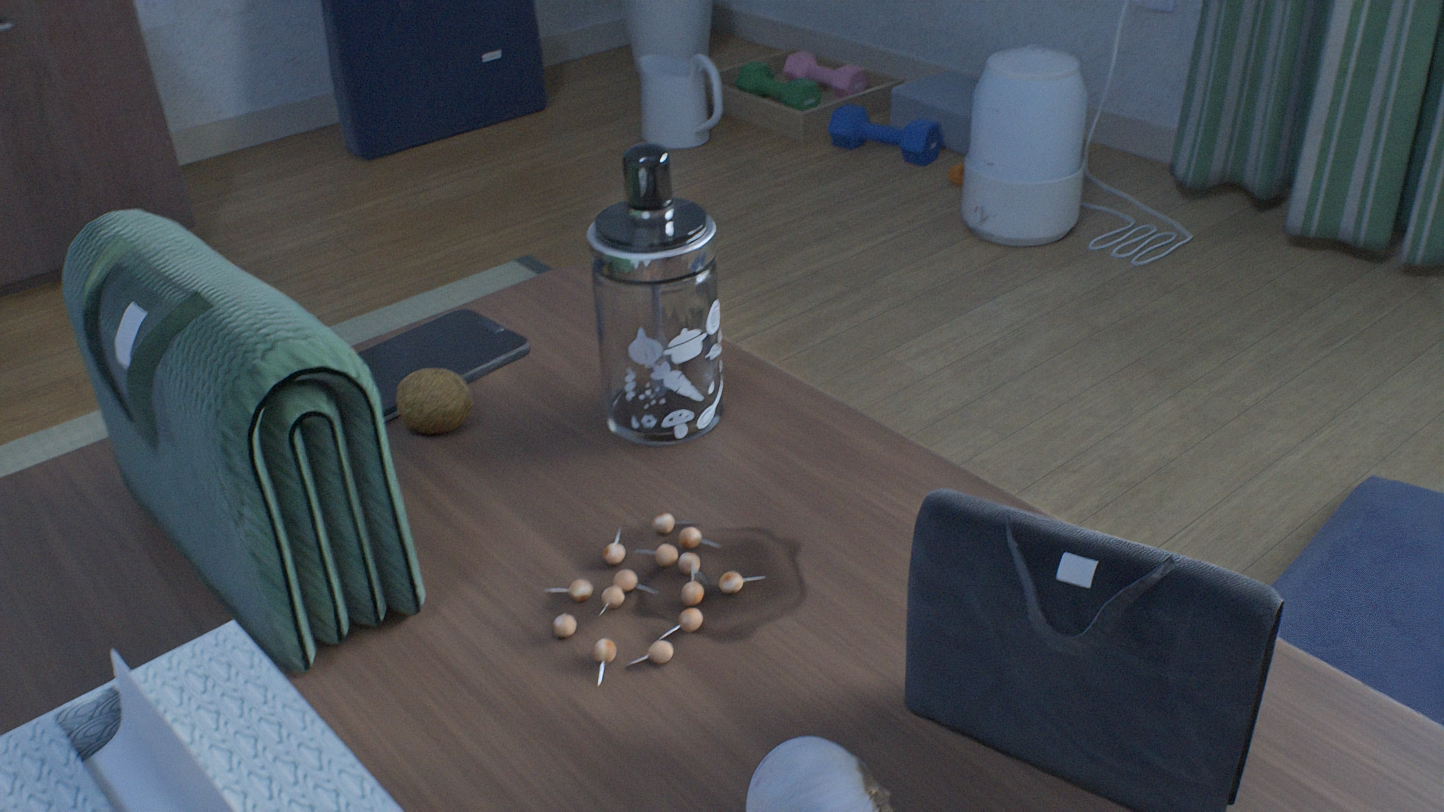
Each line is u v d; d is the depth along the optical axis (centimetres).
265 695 46.2
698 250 63.6
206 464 50.3
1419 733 49.7
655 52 253.5
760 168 213.1
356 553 53.6
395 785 49.5
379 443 54.7
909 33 241.3
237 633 49.2
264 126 231.8
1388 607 107.2
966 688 49.0
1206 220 188.8
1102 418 144.8
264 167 222.4
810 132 223.6
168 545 63.1
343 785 42.5
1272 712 50.9
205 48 220.5
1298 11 171.6
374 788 42.3
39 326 174.3
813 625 56.3
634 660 54.8
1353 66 163.3
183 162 224.8
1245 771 48.4
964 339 161.4
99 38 172.1
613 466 67.3
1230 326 161.6
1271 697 51.6
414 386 69.1
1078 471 136.2
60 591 60.4
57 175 175.3
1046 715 47.1
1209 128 185.2
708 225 65.3
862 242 187.0
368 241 194.1
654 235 63.3
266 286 54.3
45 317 176.6
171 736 42.6
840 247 185.8
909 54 243.3
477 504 64.9
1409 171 171.4
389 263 187.1
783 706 52.2
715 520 63.0
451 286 179.9
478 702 53.1
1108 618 43.0
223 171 221.5
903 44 243.5
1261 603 40.5
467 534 62.8
